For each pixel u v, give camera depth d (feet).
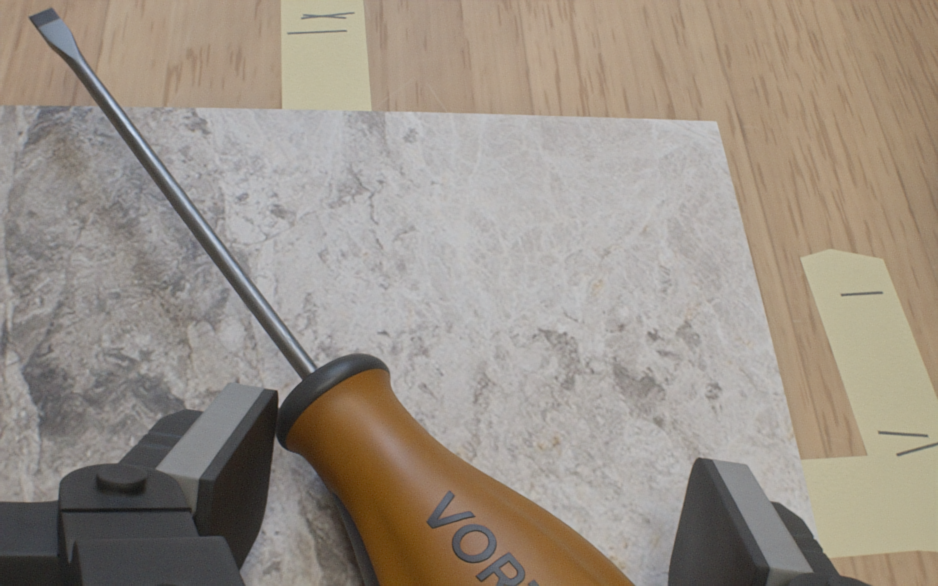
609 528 0.556
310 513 0.541
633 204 0.676
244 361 0.583
